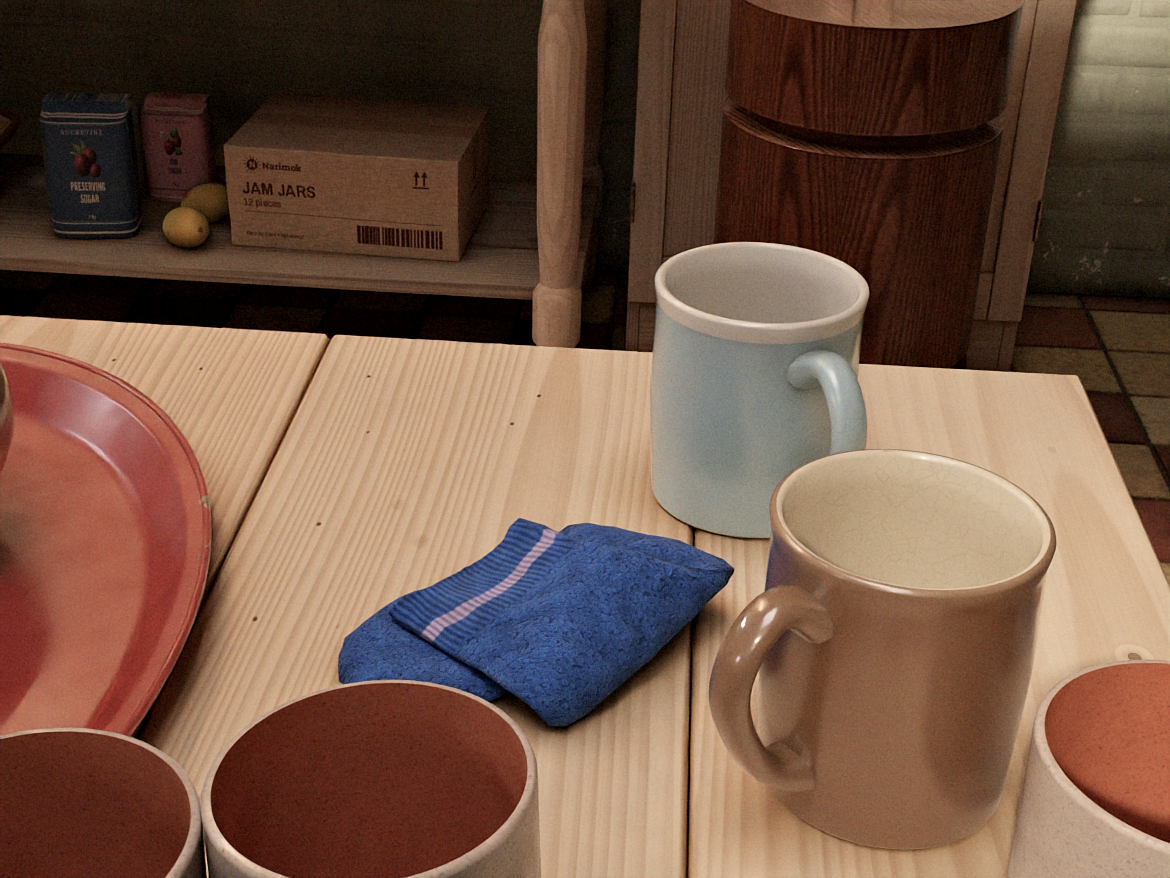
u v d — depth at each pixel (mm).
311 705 434
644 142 2436
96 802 435
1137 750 474
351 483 692
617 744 548
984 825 520
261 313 2716
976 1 2066
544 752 544
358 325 2684
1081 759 472
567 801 524
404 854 463
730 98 2225
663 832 513
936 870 502
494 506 679
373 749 447
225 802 415
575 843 507
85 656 582
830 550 543
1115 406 2494
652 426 672
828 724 493
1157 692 464
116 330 816
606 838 510
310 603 615
